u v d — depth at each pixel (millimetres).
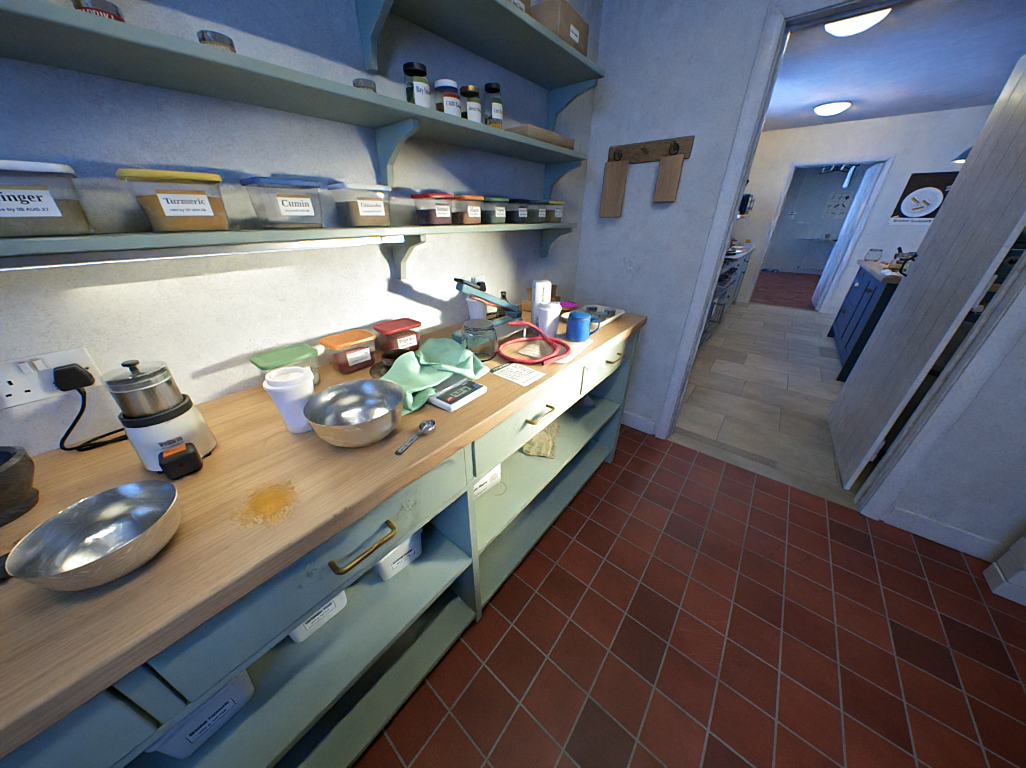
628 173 1721
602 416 1616
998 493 1270
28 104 522
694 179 1549
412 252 1153
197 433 607
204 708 576
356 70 860
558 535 1482
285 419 677
